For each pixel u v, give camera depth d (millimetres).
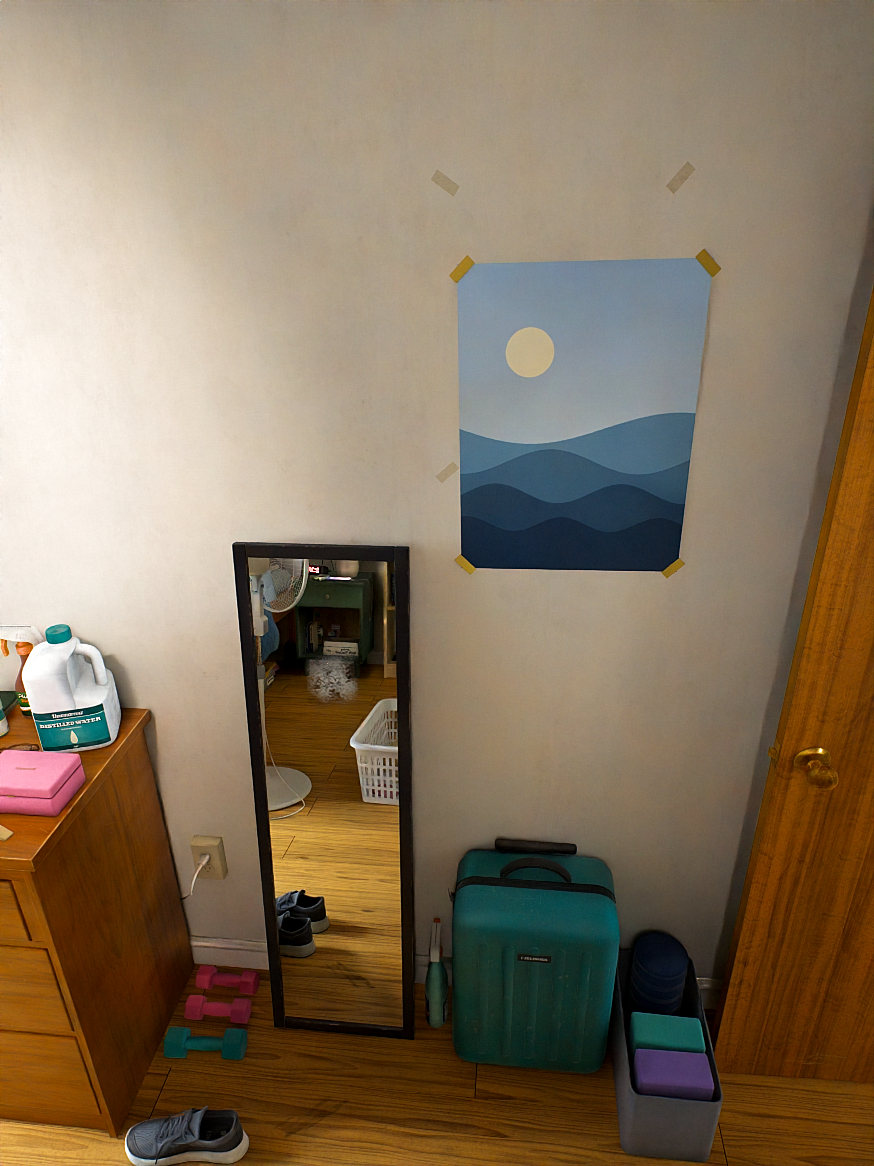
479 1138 1714
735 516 1435
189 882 2017
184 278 1359
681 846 1786
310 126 1236
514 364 1359
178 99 1240
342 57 1191
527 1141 1707
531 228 1265
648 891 1857
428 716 1706
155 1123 1700
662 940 1817
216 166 1276
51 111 1268
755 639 1539
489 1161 1671
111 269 1366
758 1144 1694
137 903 1780
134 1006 1783
